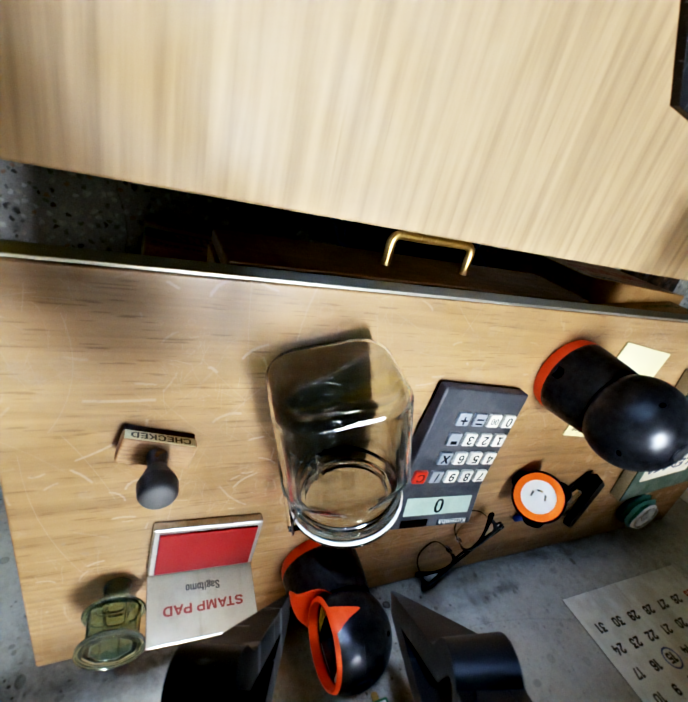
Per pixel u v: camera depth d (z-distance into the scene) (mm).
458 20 270
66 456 342
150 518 408
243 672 125
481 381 479
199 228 1022
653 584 769
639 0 305
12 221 885
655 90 349
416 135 298
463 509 545
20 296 273
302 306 349
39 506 357
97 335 302
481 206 346
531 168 345
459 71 286
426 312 399
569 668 598
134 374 327
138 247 995
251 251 373
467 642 127
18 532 363
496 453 523
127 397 335
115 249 980
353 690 422
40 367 300
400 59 269
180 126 246
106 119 233
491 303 425
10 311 275
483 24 276
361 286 362
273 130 264
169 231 937
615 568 783
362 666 418
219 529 432
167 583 437
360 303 368
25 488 344
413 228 334
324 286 346
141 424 352
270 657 164
